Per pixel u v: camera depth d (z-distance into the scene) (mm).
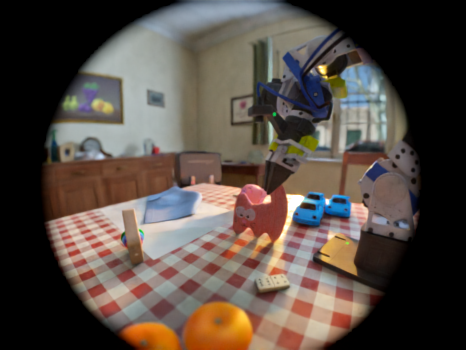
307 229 410
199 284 239
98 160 1412
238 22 2132
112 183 1555
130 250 254
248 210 358
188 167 1030
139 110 2130
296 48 267
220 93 2662
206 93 2818
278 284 227
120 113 1923
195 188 885
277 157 273
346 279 234
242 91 2443
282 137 301
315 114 274
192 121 2942
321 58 216
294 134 290
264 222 343
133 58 1927
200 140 3074
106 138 1837
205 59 2707
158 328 123
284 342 150
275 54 2072
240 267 278
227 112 2651
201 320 131
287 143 263
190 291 225
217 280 248
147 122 2251
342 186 959
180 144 2780
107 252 307
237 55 2374
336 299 199
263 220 343
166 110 2478
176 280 246
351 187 1872
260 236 371
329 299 201
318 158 2062
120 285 226
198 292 224
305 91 254
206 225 440
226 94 2603
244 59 2327
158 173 1986
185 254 314
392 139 1571
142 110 2165
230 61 2457
